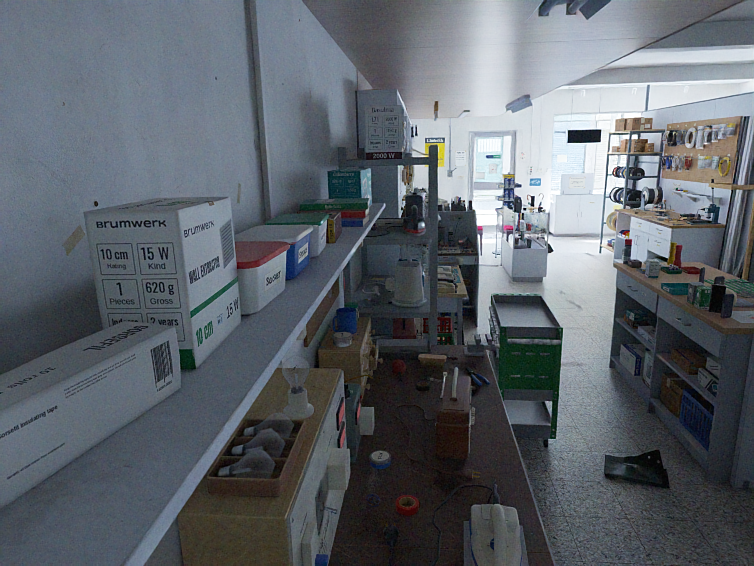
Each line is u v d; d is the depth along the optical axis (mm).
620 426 3462
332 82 2379
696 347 3489
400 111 2372
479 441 1676
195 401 478
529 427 3198
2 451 334
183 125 897
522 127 10899
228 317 648
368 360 2208
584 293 6621
